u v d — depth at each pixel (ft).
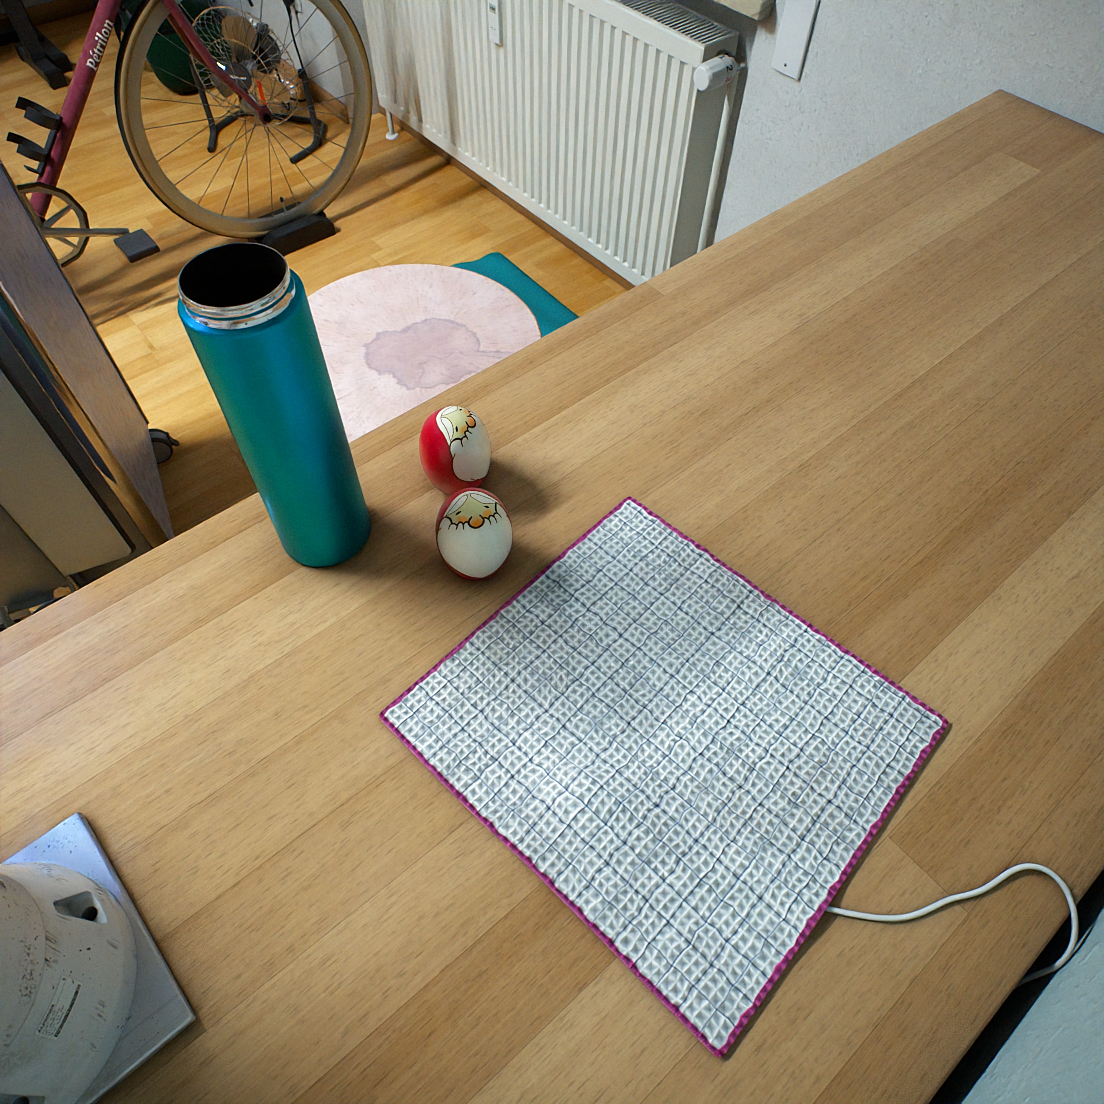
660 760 1.810
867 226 3.045
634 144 5.790
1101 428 2.449
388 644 1.981
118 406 5.010
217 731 1.844
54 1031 1.334
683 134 5.398
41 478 3.819
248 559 2.120
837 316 2.736
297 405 1.657
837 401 2.498
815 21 4.235
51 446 3.712
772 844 1.705
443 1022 1.518
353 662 1.951
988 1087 1.455
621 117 5.786
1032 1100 1.284
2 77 9.388
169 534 5.121
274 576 2.091
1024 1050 1.456
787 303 2.772
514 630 1.997
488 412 2.446
